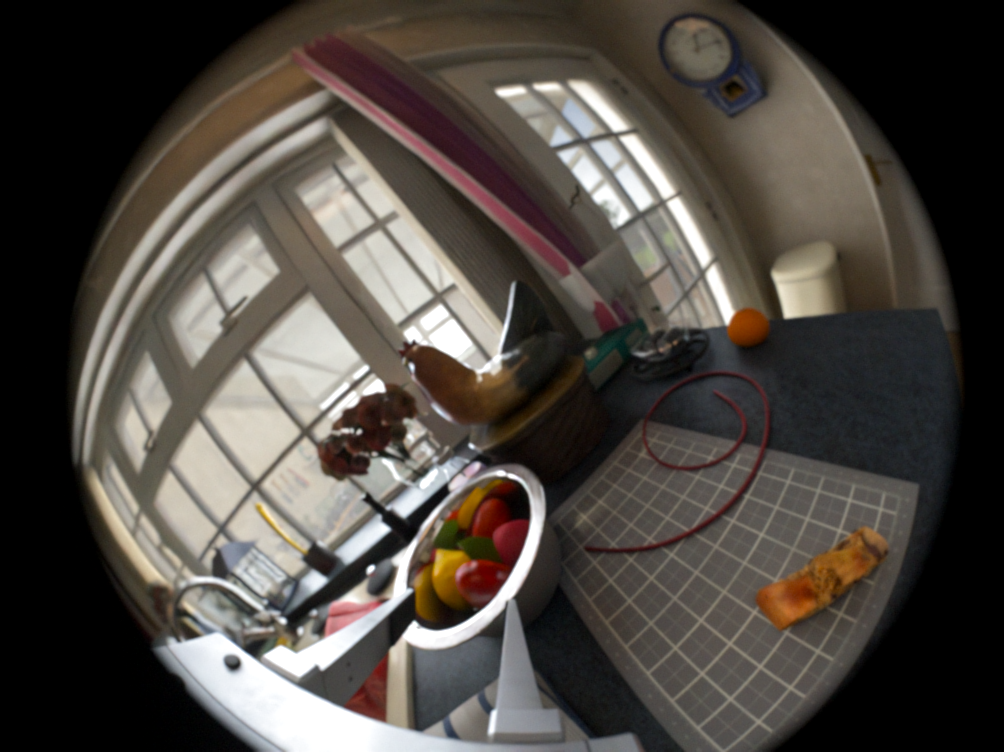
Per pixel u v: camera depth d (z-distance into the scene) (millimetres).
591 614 150
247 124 228
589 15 412
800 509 103
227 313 393
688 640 93
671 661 88
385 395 420
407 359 312
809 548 81
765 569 95
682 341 361
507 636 81
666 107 651
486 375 315
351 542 518
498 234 544
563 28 461
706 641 86
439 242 504
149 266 222
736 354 271
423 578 226
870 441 81
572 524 246
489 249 534
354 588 385
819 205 475
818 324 185
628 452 281
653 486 218
